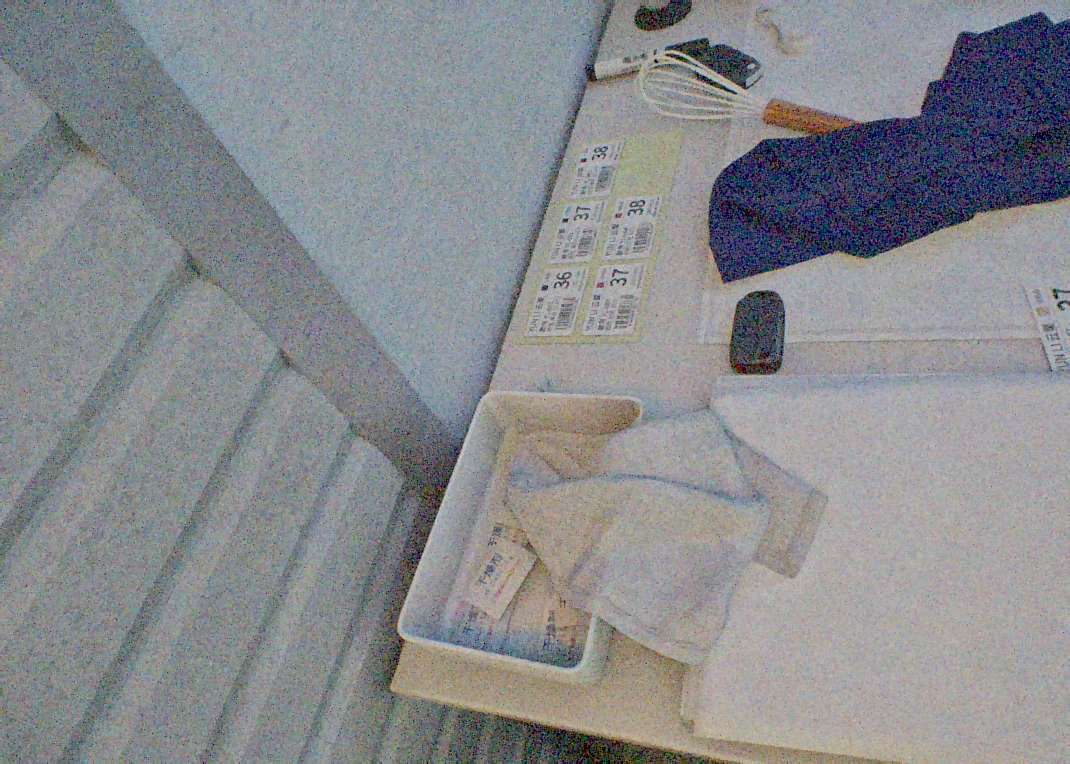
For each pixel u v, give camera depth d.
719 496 0.481
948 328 0.528
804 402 0.515
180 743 0.369
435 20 0.588
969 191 0.560
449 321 0.610
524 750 0.742
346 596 0.484
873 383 0.507
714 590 0.436
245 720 0.410
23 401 0.299
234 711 0.406
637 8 0.917
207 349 0.380
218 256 0.385
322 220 0.468
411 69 0.558
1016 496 0.436
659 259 0.661
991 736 0.376
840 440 0.491
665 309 0.625
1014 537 0.424
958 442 0.465
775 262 0.604
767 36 0.795
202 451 0.378
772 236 0.625
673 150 0.739
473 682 0.494
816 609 0.436
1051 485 0.433
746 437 0.514
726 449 0.486
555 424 0.575
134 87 0.341
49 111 0.308
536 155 0.769
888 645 0.413
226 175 0.389
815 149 0.658
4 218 0.297
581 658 0.472
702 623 0.430
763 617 0.443
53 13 0.310
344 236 0.487
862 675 0.409
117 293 0.335
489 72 0.672
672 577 0.459
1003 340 0.510
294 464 0.438
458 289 0.623
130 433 0.342
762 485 0.482
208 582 0.383
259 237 0.410
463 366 0.632
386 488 0.522
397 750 0.539
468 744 0.636
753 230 0.638
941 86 0.644
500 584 0.514
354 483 0.490
